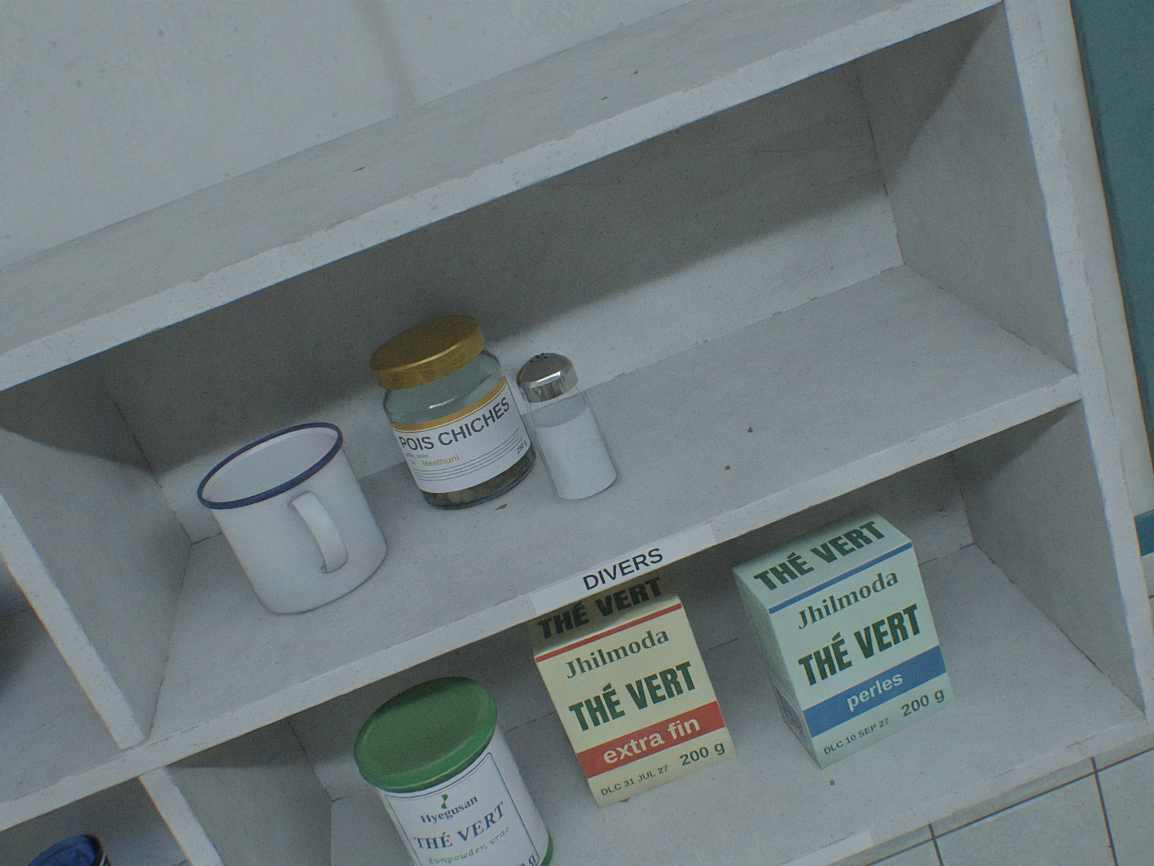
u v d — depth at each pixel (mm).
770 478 717
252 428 880
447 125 735
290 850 855
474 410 783
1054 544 844
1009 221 717
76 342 607
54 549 668
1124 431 1019
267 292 849
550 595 699
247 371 866
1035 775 806
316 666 702
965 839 1135
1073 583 837
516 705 997
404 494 859
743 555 984
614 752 876
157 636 766
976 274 795
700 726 878
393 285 862
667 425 819
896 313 851
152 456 875
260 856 793
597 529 732
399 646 695
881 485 983
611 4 833
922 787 812
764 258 901
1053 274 688
